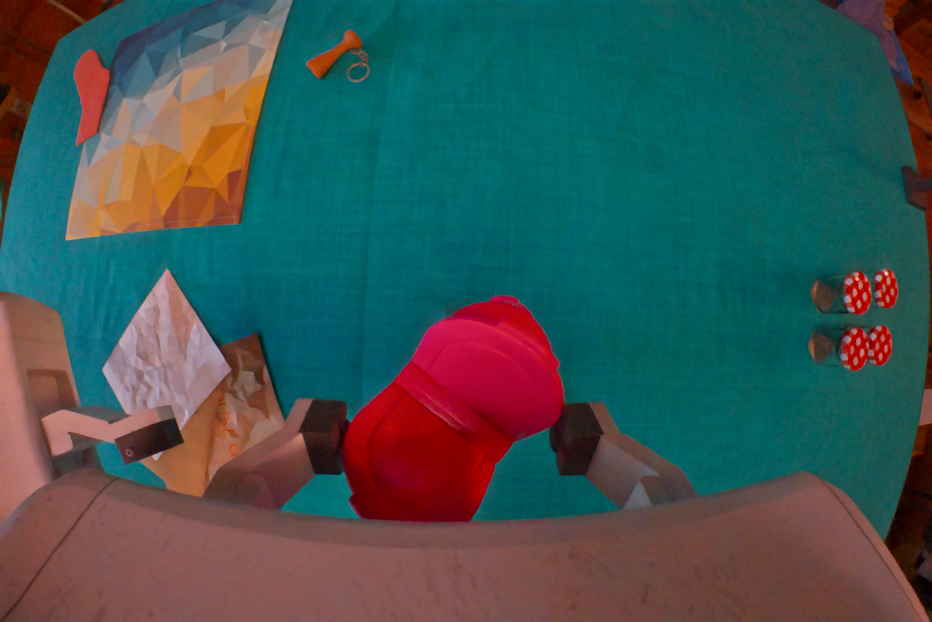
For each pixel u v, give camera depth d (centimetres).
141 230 33.5
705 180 30.0
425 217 31.7
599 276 30.9
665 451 30.8
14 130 63.8
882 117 27.5
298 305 32.5
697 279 30.3
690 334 30.5
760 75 29.1
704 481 30.6
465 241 31.5
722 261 30.1
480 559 5.2
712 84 29.6
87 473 5.4
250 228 32.7
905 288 28.1
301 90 32.2
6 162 64.4
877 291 23.9
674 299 30.5
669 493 7.1
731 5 28.9
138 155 33.5
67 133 34.8
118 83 33.8
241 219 32.8
